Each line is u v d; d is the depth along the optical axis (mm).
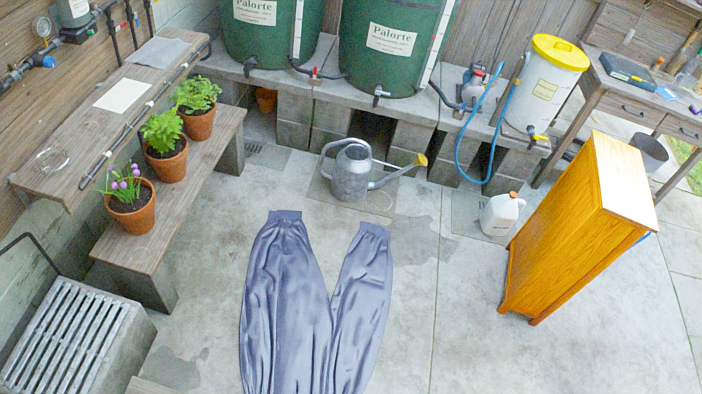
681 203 2606
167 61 1434
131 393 975
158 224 1382
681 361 1739
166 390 1000
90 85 1306
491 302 1833
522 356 1672
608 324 1838
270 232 1892
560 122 2973
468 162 2121
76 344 1147
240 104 2239
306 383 1466
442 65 2307
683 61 1882
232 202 1978
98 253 1265
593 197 1263
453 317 1754
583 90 1988
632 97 1778
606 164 1322
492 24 2200
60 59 1119
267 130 2362
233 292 1670
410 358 1602
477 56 2370
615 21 1902
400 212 2108
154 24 1600
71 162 1055
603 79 1792
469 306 1803
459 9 2176
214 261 1750
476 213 2183
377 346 1609
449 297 1819
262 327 1585
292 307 1659
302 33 1873
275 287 1707
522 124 1916
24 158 1073
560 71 1654
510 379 1595
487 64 2395
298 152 2281
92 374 1100
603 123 3099
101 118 1189
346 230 1978
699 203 2653
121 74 1349
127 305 1269
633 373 1671
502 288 1893
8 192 1033
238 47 1904
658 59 1945
